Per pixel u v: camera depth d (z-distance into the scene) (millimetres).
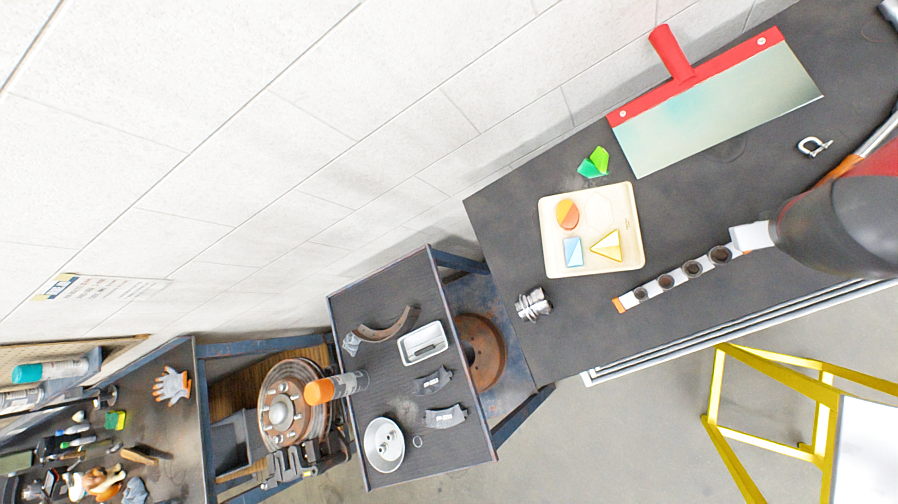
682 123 660
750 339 1357
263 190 763
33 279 787
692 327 618
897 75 550
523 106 789
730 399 1357
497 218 811
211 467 1329
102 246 760
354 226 1055
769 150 607
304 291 1434
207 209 761
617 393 1527
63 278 809
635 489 1448
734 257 601
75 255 758
